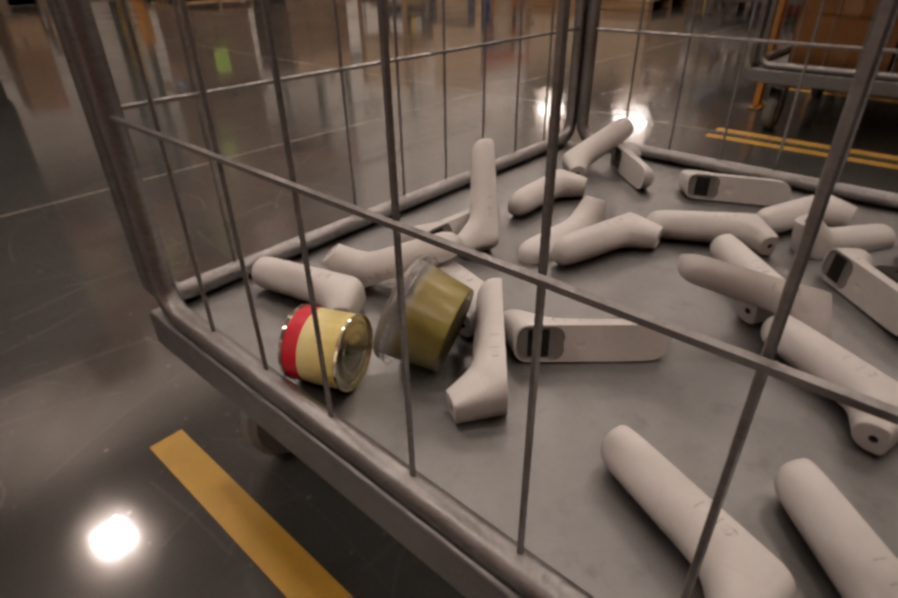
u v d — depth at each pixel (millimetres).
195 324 521
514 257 675
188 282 589
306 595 521
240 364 472
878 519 359
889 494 376
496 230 668
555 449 413
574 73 1014
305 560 552
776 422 434
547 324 484
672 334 191
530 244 658
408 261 577
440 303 447
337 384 442
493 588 328
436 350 447
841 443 415
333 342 435
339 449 398
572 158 892
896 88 1554
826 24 1638
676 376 483
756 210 791
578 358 497
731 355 180
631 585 324
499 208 806
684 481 339
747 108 2117
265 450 631
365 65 666
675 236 695
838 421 435
